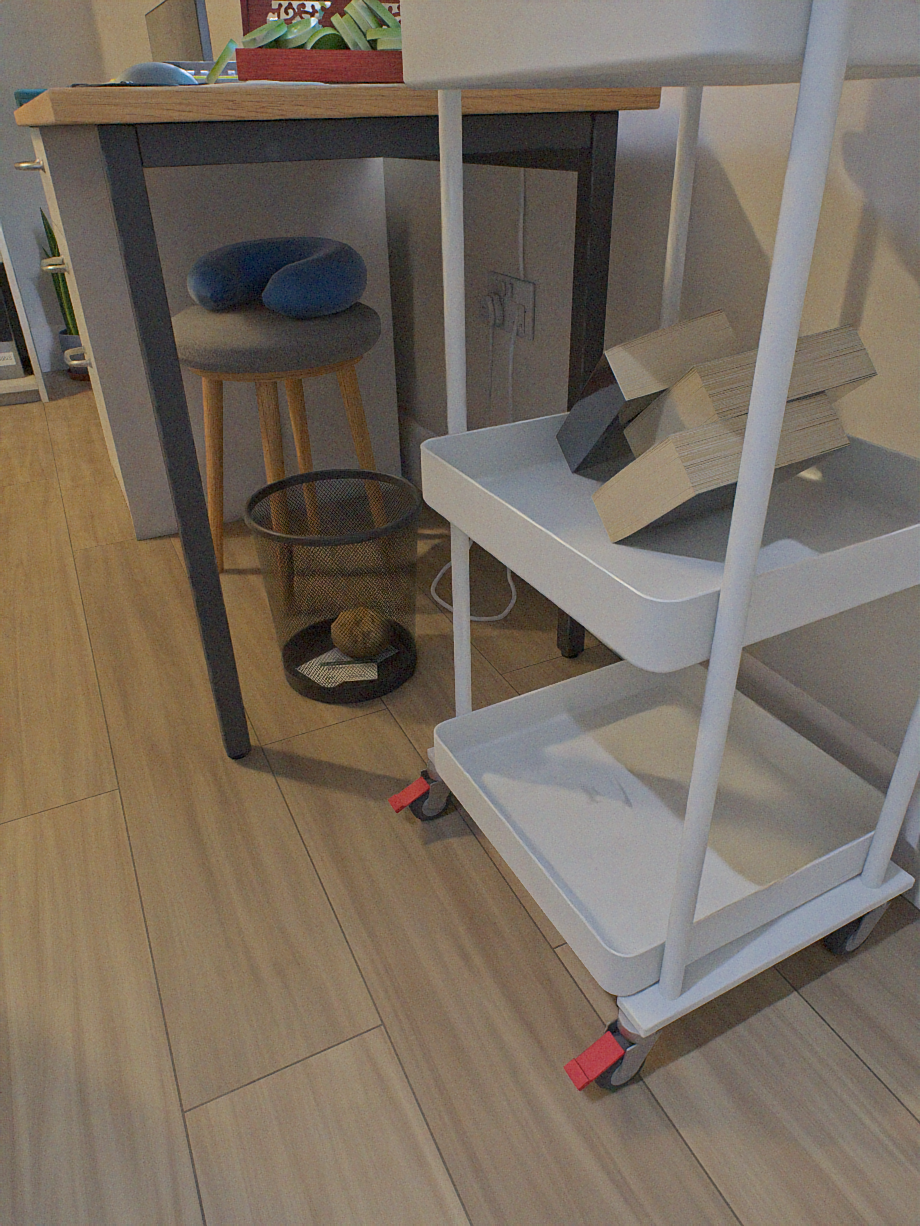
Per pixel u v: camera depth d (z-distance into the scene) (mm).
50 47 2485
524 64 477
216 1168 668
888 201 733
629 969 673
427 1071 732
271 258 1350
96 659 1309
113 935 863
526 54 473
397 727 1146
